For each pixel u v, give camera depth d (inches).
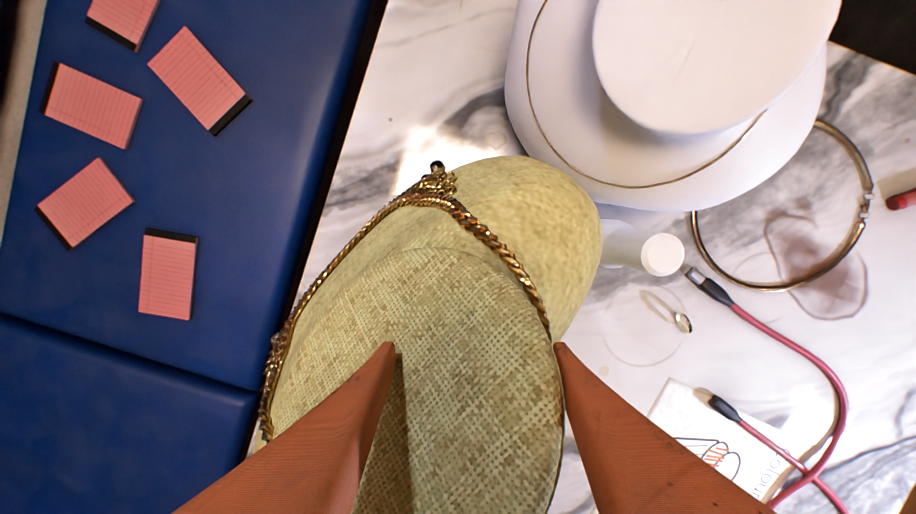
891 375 15.44
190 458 27.43
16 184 25.07
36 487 27.62
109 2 23.33
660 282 14.97
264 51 23.88
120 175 24.84
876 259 14.85
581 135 10.32
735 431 15.74
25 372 26.65
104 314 26.10
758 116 8.28
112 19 23.45
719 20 7.01
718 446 15.82
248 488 2.95
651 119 7.99
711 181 9.34
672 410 15.62
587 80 9.40
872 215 14.64
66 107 24.09
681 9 7.16
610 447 3.31
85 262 25.59
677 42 7.36
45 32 23.88
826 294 15.03
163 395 26.88
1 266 25.78
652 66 7.65
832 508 16.18
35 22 25.10
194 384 27.09
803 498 16.13
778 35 6.79
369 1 24.41
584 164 10.80
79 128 24.25
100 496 27.71
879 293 15.02
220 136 24.50
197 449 27.36
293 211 25.29
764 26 6.82
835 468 15.95
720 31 7.06
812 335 15.24
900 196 14.22
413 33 13.83
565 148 10.92
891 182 14.49
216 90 23.92
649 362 15.38
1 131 25.96
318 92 24.31
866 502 16.15
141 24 23.49
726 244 14.78
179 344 26.39
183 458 27.41
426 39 13.85
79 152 24.68
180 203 25.03
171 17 23.66
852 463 15.93
